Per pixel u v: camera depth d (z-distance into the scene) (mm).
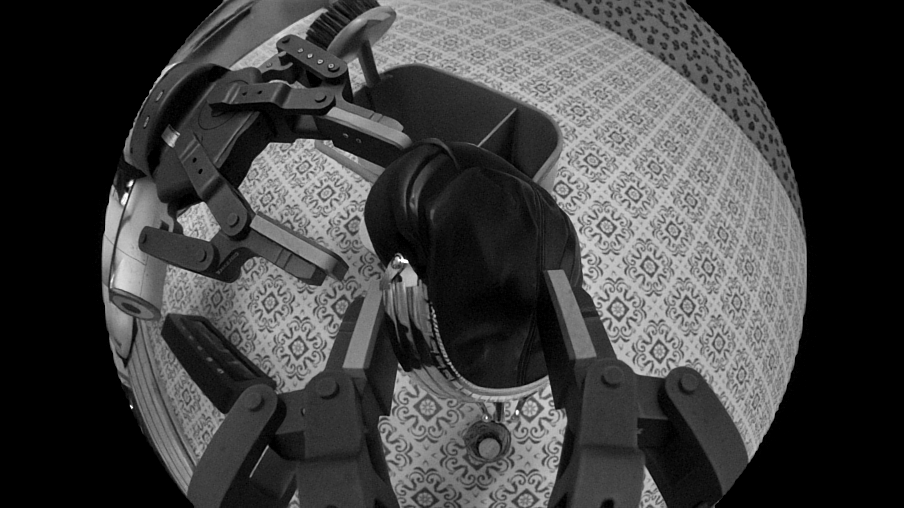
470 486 289
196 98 110
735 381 292
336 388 65
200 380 259
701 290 343
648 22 460
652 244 371
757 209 379
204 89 112
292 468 66
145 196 167
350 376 74
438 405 324
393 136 117
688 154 422
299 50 123
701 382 56
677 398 54
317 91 118
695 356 315
